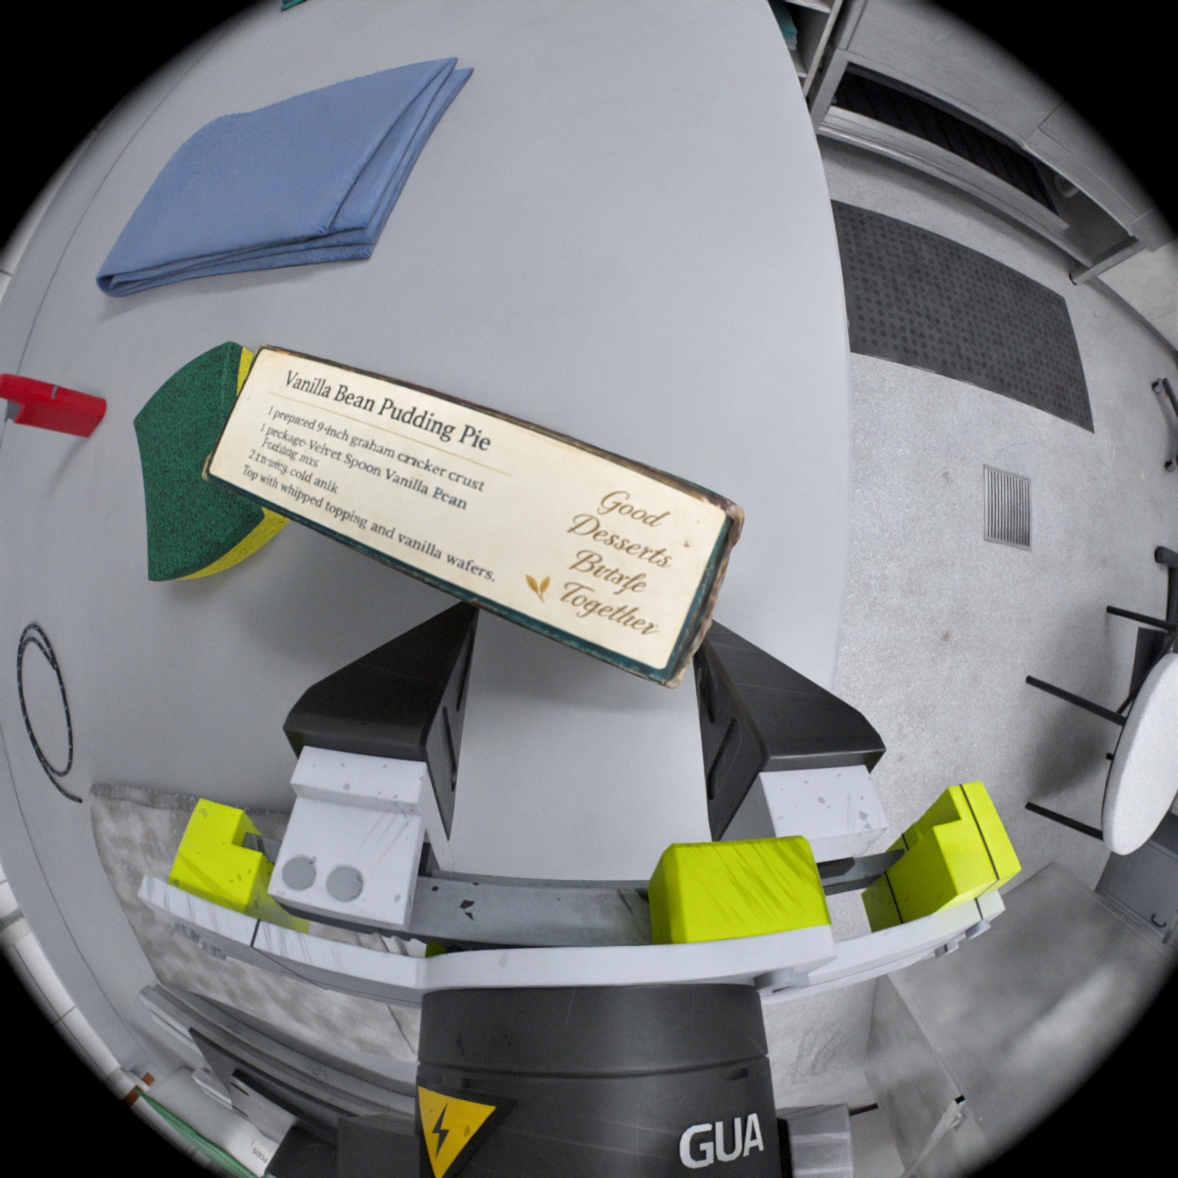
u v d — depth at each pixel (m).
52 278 0.180
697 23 0.151
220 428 0.150
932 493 1.027
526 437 0.086
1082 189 0.469
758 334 0.166
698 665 0.127
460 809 0.181
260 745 0.185
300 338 0.174
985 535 1.020
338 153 0.145
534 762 0.179
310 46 0.159
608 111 0.161
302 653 0.181
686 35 0.153
